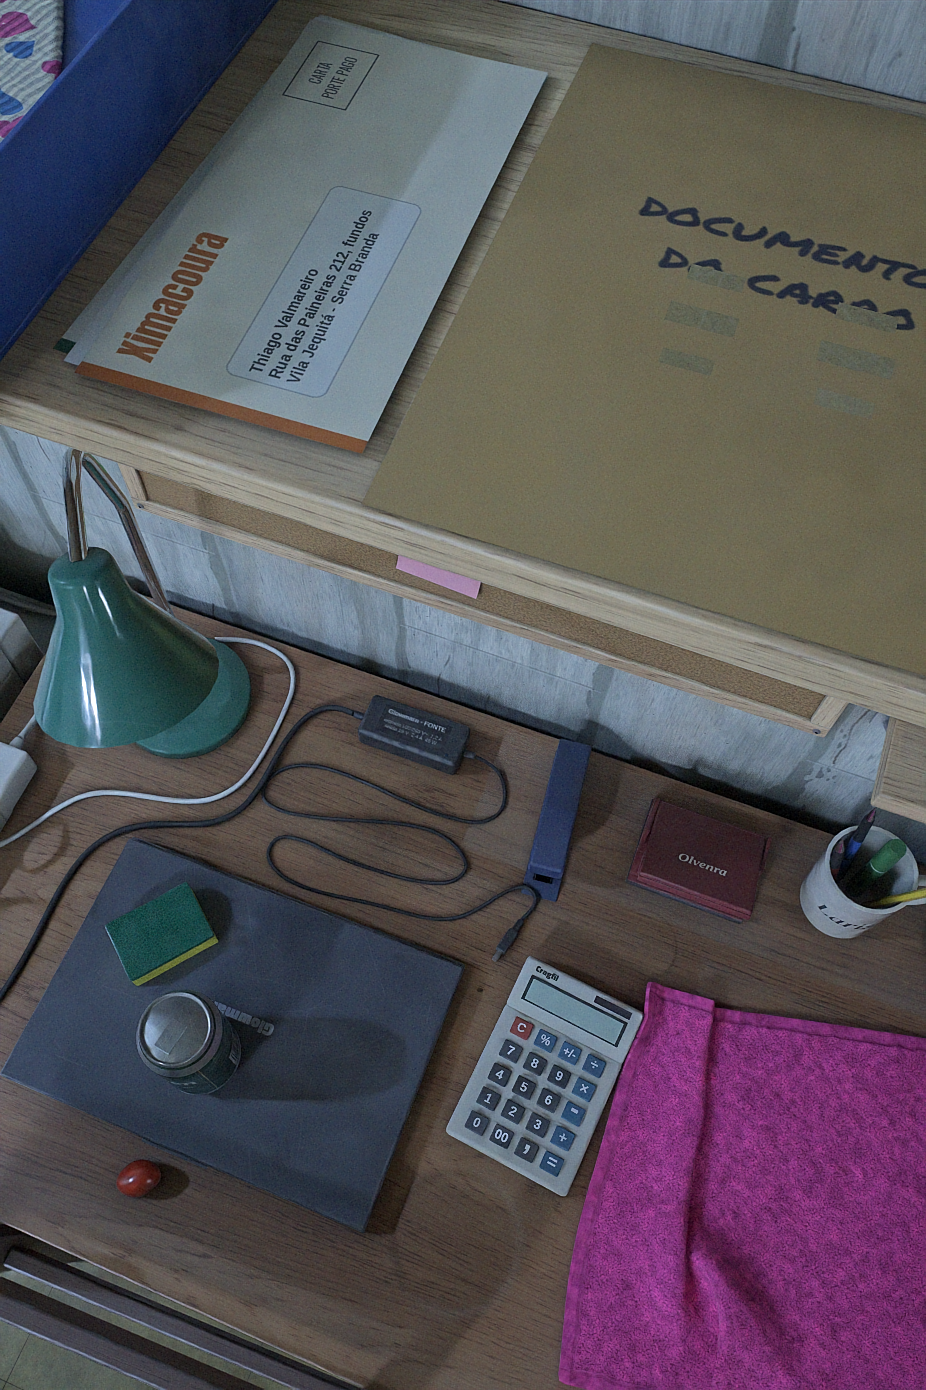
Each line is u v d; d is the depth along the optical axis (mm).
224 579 1146
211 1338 937
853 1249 910
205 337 425
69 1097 942
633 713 1068
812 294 442
